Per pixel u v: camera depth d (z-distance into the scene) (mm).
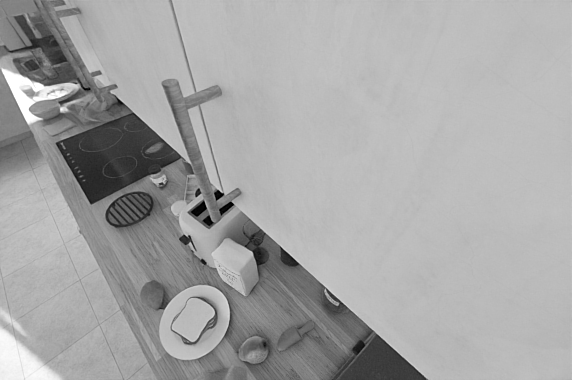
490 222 106
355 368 397
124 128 1424
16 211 2181
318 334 716
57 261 1857
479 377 163
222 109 229
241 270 679
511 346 131
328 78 128
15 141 2861
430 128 104
